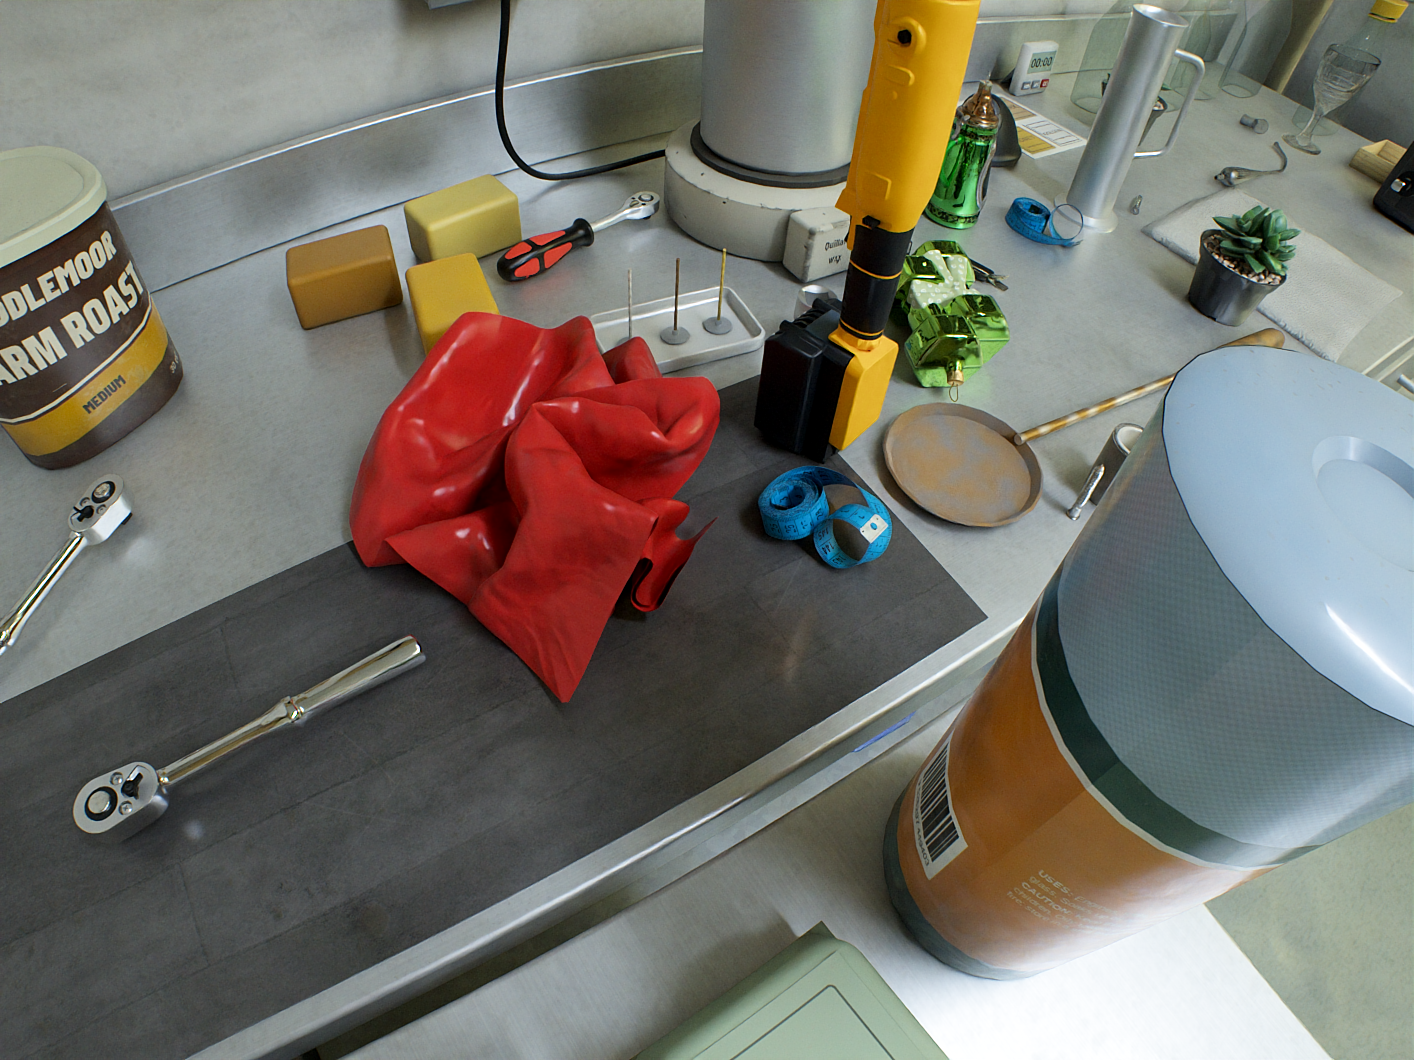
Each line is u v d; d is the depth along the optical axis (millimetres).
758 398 514
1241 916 1165
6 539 457
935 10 296
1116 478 200
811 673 439
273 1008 315
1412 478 166
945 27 302
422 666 426
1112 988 343
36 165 441
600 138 775
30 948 315
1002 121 797
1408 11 1033
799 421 502
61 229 402
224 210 610
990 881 274
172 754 382
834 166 638
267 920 338
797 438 515
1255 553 146
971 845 278
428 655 431
